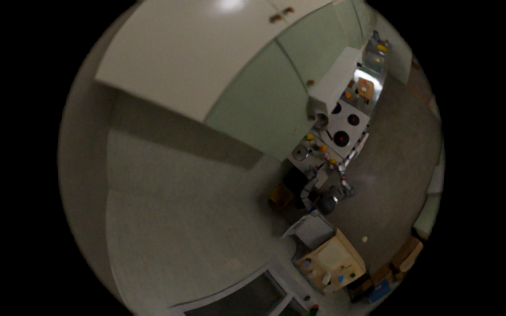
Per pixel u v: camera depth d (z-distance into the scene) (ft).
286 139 2.315
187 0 0.255
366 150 4.764
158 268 1.370
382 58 1.926
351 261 2.363
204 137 2.672
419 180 1.758
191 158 2.821
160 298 0.724
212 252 2.740
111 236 0.973
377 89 2.515
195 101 1.067
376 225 3.390
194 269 1.960
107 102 0.739
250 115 1.544
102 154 1.069
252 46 0.925
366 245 3.351
